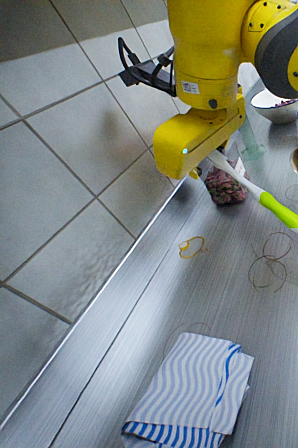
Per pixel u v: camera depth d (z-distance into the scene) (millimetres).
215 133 414
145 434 289
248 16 309
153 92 569
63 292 362
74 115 400
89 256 401
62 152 378
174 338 392
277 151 783
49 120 365
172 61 335
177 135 337
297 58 266
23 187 329
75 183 391
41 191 348
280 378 324
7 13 331
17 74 335
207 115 395
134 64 397
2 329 298
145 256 484
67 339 346
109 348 400
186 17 272
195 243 544
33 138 345
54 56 380
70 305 369
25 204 330
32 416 303
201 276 473
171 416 302
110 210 443
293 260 460
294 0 1419
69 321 366
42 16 369
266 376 329
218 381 318
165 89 350
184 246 537
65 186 377
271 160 749
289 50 260
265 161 751
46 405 317
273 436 283
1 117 315
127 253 452
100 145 436
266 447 277
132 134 503
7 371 298
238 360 336
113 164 457
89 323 375
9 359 301
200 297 439
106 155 445
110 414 330
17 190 323
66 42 398
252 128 959
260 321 386
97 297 391
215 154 452
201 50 297
